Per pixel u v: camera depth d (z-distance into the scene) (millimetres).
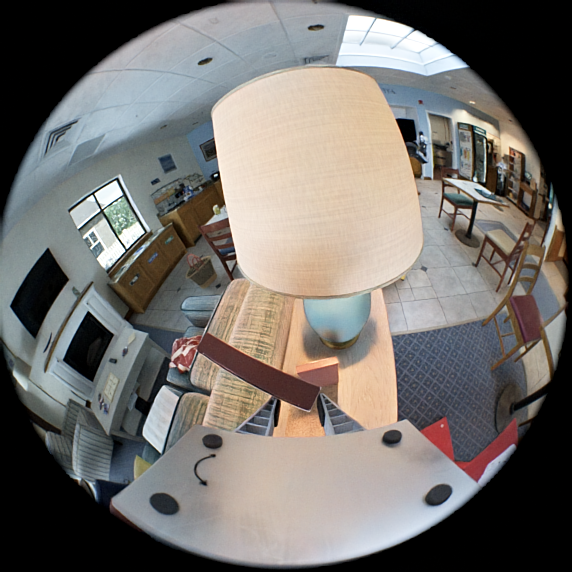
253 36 436
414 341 1081
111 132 1014
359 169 123
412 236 169
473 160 1875
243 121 118
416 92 1603
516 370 369
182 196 3575
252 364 101
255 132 121
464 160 2220
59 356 836
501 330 688
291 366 506
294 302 686
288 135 115
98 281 1877
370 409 347
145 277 2408
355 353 476
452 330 982
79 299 1320
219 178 4163
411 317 1224
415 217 165
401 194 141
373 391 379
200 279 2203
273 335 546
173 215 3052
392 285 1509
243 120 117
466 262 1326
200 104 1929
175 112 1758
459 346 868
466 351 809
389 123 108
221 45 480
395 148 120
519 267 394
